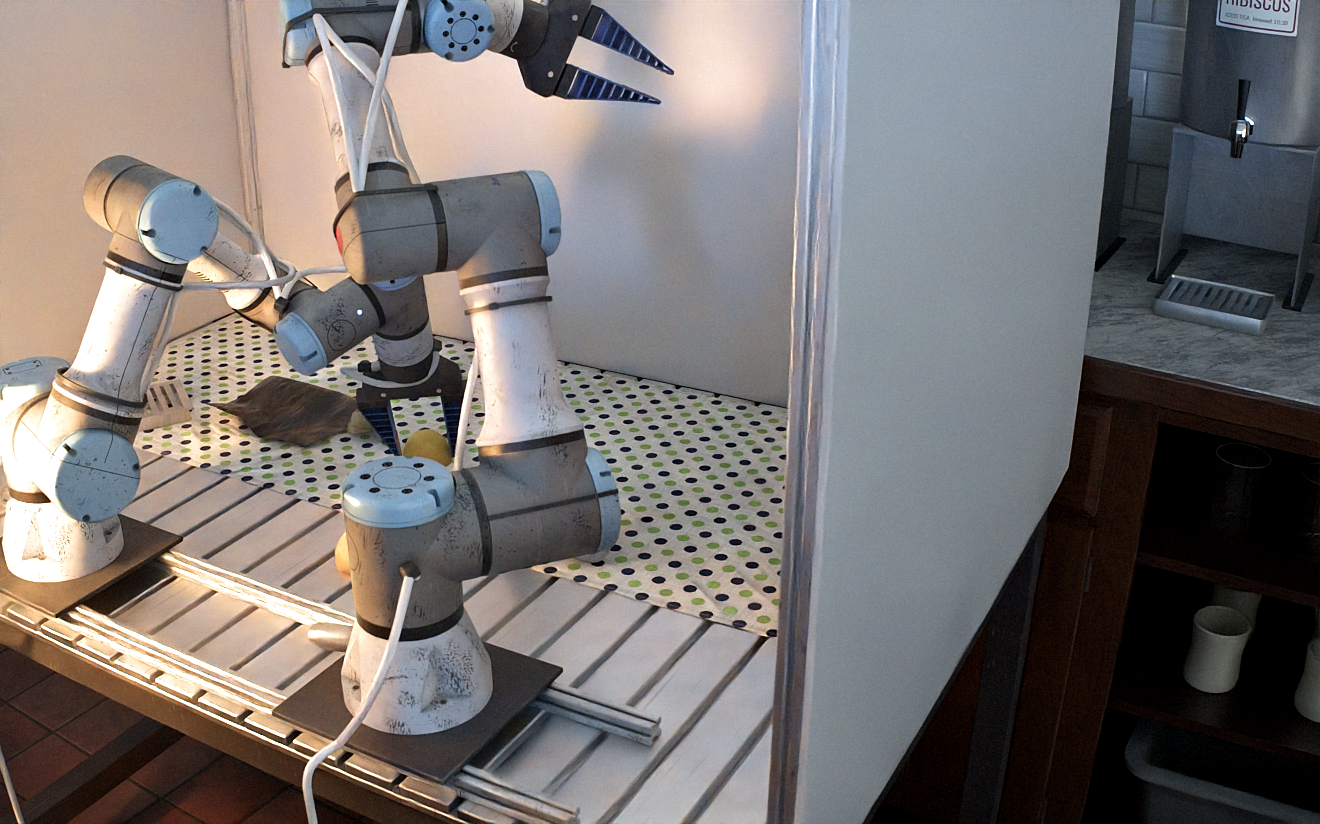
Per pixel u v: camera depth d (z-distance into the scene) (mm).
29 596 1281
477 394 1797
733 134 1650
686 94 1660
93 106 1761
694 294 1761
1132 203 2153
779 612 831
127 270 1173
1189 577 2138
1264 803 1792
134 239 1172
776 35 1575
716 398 1782
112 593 1340
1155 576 2144
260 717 1159
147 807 2187
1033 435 1341
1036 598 1786
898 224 808
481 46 1178
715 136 1663
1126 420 1647
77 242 1788
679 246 1745
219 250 1333
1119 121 1891
